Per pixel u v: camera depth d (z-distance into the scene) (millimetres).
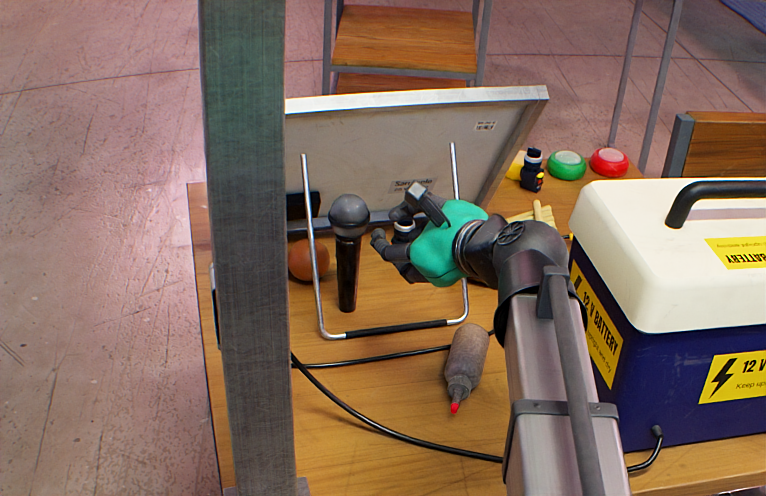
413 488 1088
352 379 1201
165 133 3177
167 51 3687
